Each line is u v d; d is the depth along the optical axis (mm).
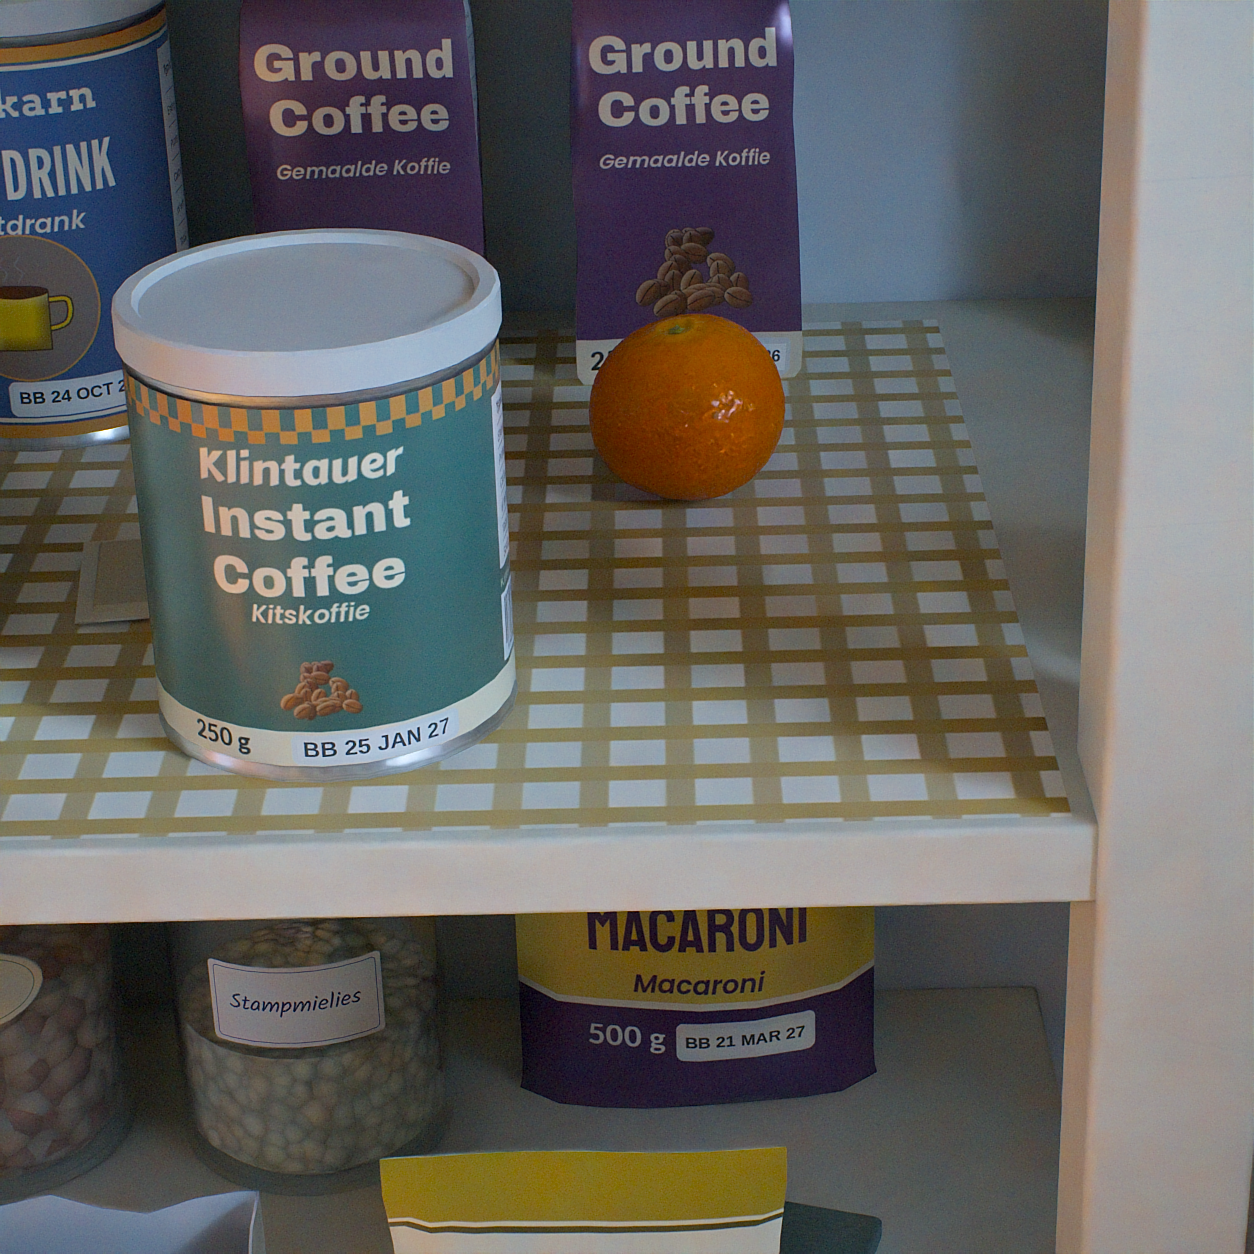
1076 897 727
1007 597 839
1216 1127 753
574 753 761
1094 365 708
